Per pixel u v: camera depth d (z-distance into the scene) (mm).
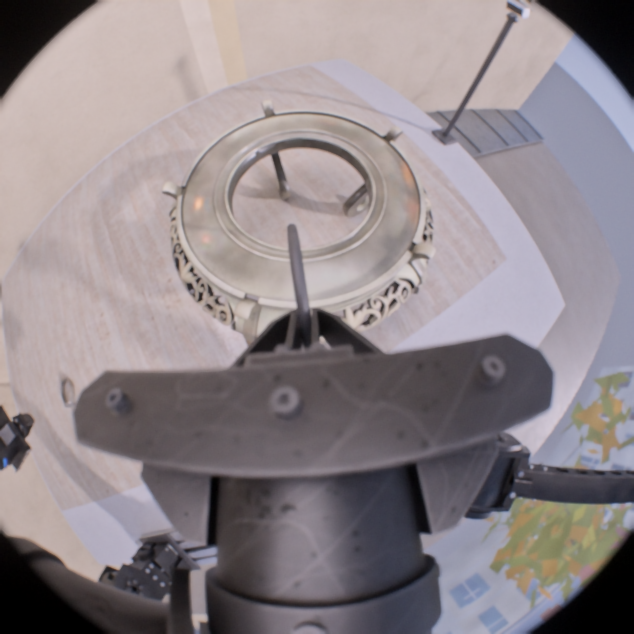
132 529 304
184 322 393
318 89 514
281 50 521
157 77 397
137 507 320
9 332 355
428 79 1116
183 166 450
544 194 1544
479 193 470
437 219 446
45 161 331
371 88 528
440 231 441
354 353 97
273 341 101
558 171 1672
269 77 526
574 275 1405
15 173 246
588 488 84
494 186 479
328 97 507
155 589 153
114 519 303
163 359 380
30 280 389
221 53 437
